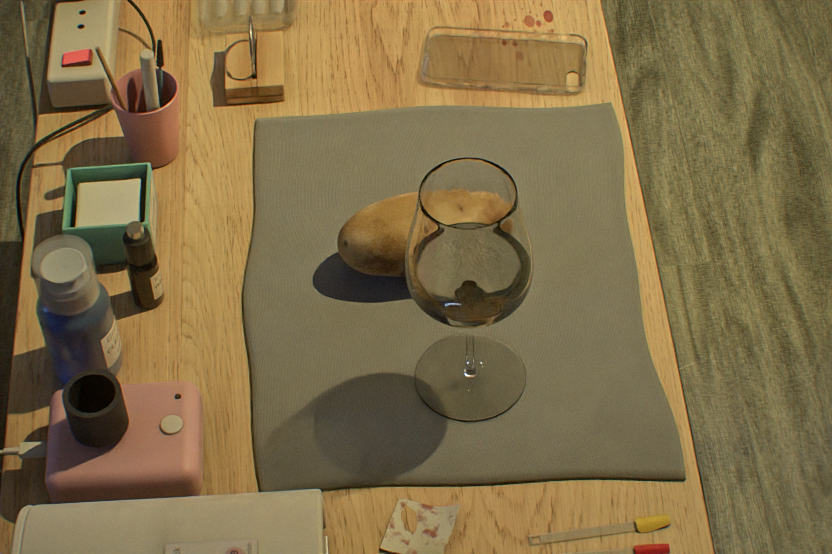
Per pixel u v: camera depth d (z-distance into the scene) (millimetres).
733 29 2233
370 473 1254
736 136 2106
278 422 1285
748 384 1864
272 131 1481
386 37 1560
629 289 1360
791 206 2030
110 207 1385
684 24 2240
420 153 1462
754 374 1872
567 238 1398
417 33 1563
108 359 1299
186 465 1216
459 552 1214
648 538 1217
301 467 1259
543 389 1301
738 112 2133
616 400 1291
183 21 1581
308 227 1410
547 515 1232
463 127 1479
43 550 1105
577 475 1249
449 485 1250
